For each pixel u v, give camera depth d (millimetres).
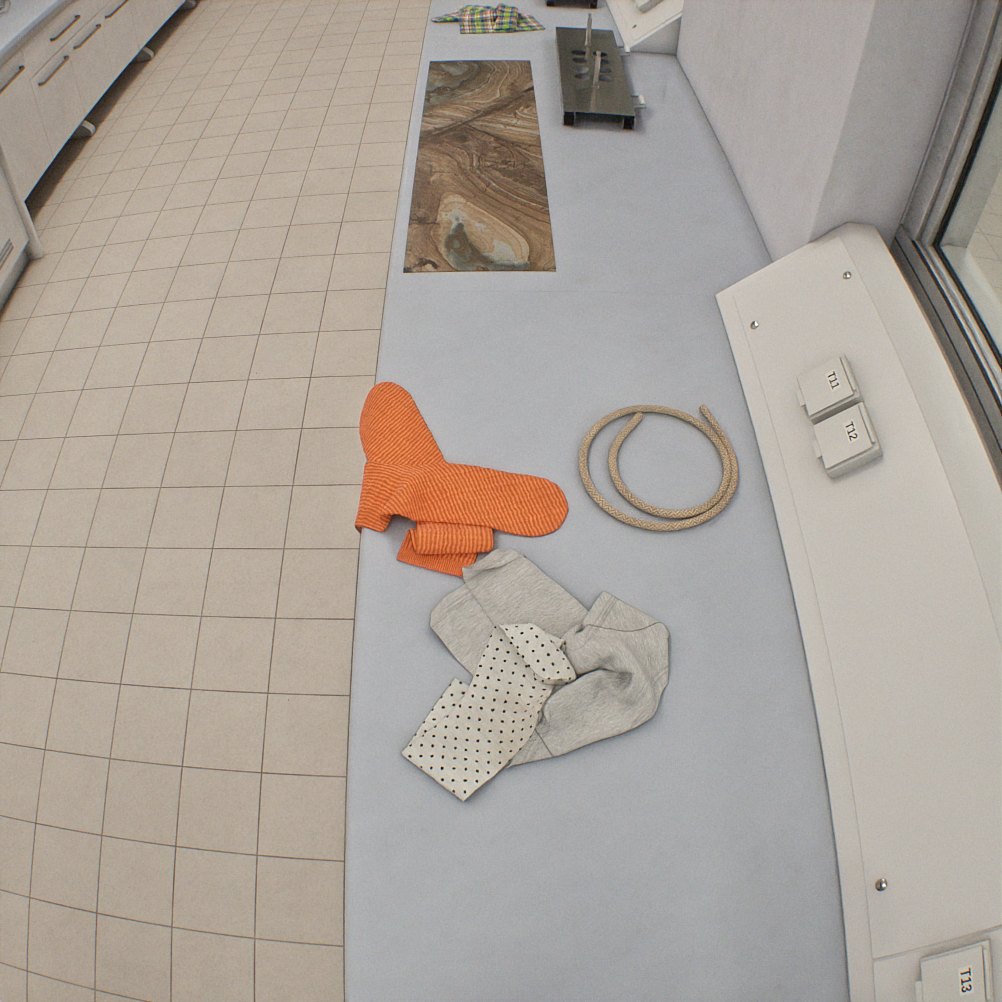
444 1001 700
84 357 2427
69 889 1473
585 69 1813
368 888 770
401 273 1315
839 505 986
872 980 679
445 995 704
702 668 929
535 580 972
